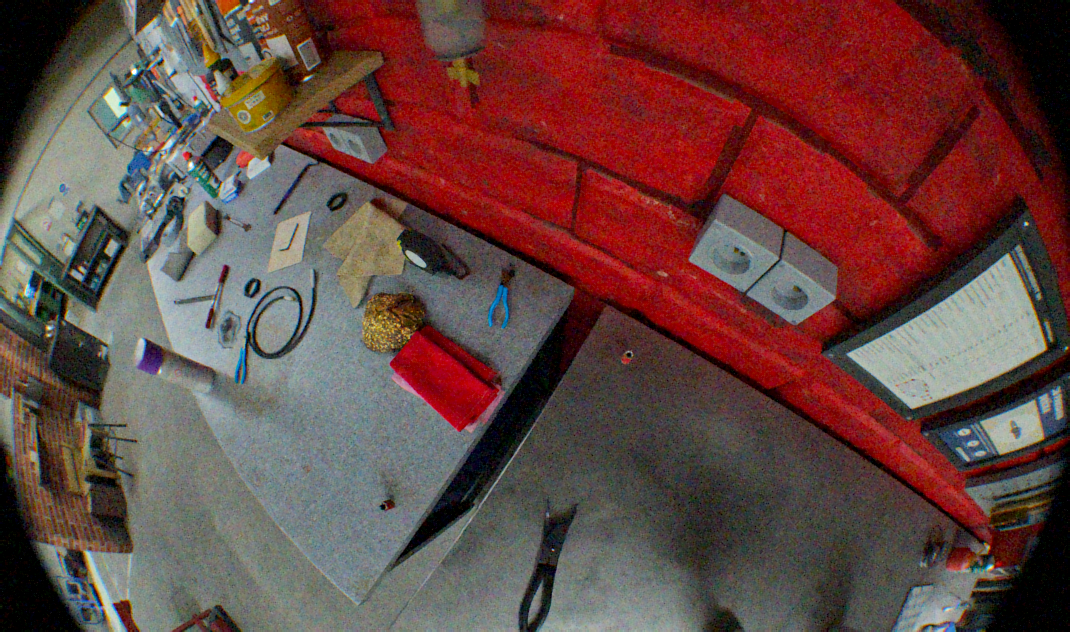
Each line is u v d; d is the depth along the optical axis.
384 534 0.409
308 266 0.604
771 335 0.388
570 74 0.259
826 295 0.230
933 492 0.310
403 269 0.590
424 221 0.632
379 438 0.471
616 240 0.436
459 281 0.575
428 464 0.456
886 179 0.148
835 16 0.090
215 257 0.638
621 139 0.295
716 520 0.403
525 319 0.543
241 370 0.516
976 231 0.094
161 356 0.364
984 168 0.060
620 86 0.244
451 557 0.398
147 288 1.732
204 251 0.652
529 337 0.531
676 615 0.343
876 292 0.223
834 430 0.450
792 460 0.427
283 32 0.231
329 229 0.639
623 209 0.380
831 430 0.458
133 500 0.976
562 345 0.968
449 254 0.598
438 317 0.550
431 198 0.632
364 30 0.312
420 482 0.444
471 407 0.473
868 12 0.069
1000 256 0.069
